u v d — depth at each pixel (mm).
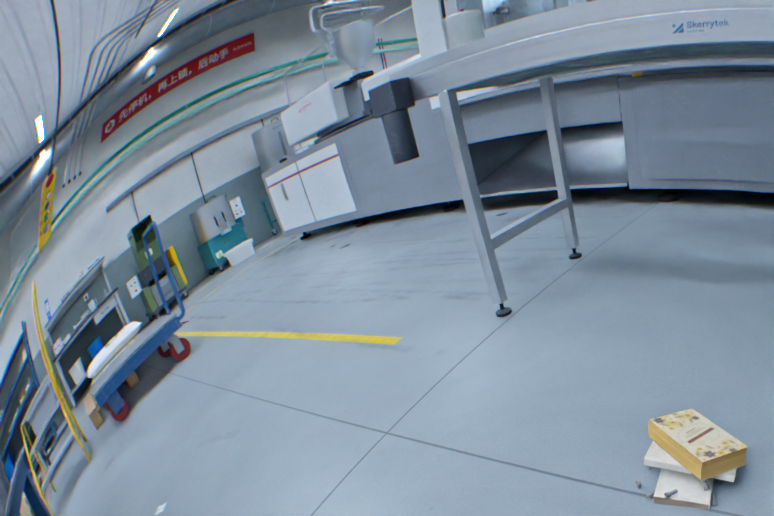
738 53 1090
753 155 2107
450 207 3131
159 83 1657
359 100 2954
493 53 860
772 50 971
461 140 1085
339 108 2954
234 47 2705
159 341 1665
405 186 2988
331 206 3314
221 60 2644
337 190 3162
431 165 2799
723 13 687
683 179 2327
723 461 809
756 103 1899
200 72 2399
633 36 773
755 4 673
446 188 2919
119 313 2925
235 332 1979
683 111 2040
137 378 1867
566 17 785
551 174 2737
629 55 1018
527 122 2305
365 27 2465
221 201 3672
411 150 1075
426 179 2899
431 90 965
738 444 835
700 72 1864
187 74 2157
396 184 2992
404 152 1064
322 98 2823
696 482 870
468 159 1137
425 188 2961
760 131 2001
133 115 1523
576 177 2625
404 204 3119
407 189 3005
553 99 1402
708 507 839
